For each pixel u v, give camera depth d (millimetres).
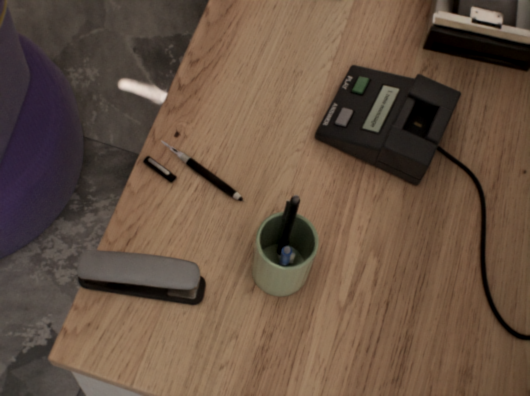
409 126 1061
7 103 1602
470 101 1113
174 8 2055
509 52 1112
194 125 1061
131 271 909
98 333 932
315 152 1058
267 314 958
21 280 1716
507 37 1110
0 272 1720
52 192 1689
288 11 1154
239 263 983
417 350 954
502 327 975
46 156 1657
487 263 1010
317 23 1149
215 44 1119
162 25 2029
